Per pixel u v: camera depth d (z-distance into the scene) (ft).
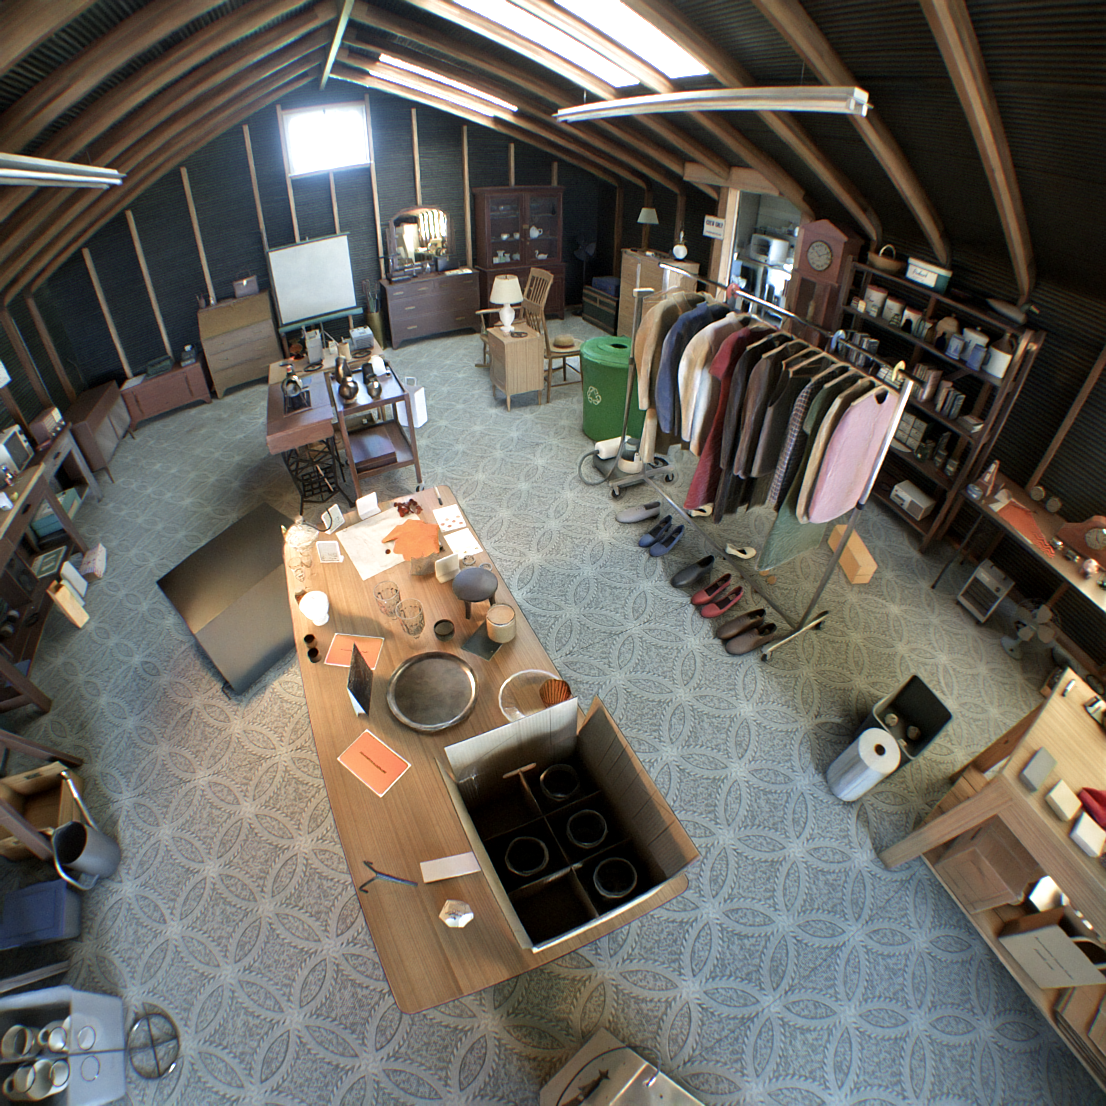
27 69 2.939
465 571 5.564
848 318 11.123
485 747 3.308
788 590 9.083
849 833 5.617
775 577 9.253
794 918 4.874
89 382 14.138
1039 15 2.074
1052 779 3.216
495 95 10.159
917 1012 3.691
